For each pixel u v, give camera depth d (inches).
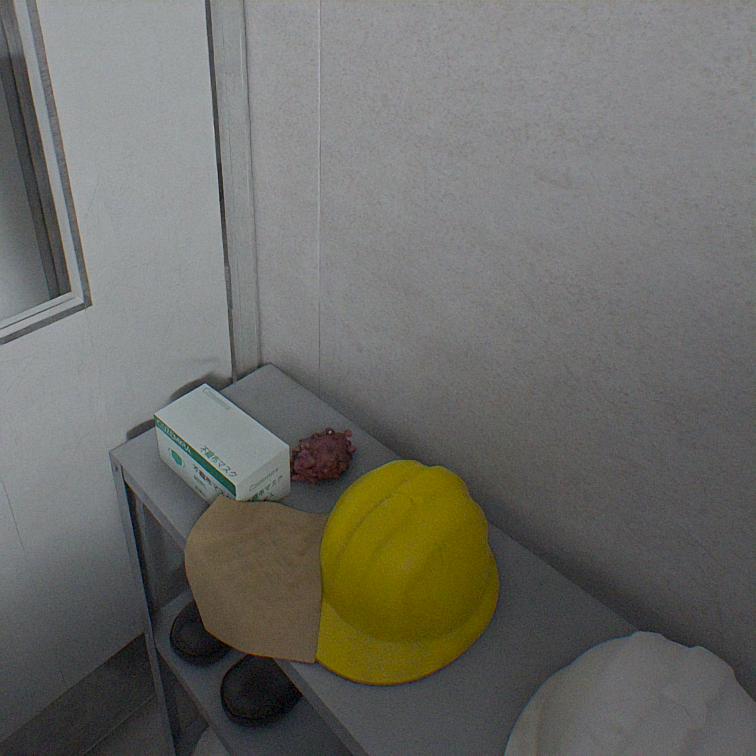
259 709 44.30
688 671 24.52
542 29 27.23
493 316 34.08
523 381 33.93
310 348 48.20
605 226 27.87
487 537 33.50
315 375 48.84
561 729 24.91
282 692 45.04
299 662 30.98
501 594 33.42
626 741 23.05
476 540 31.48
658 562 31.18
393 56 33.66
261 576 34.88
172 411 40.88
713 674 24.48
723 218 24.28
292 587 33.88
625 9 24.56
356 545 30.79
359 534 30.97
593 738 23.65
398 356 40.89
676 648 25.86
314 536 36.36
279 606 33.25
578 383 31.41
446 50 31.12
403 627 30.27
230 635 33.79
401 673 29.96
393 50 33.54
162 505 39.27
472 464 38.88
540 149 29.03
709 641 30.43
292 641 31.63
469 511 31.93
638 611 33.00
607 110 26.26
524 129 29.32
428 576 29.89
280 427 44.44
